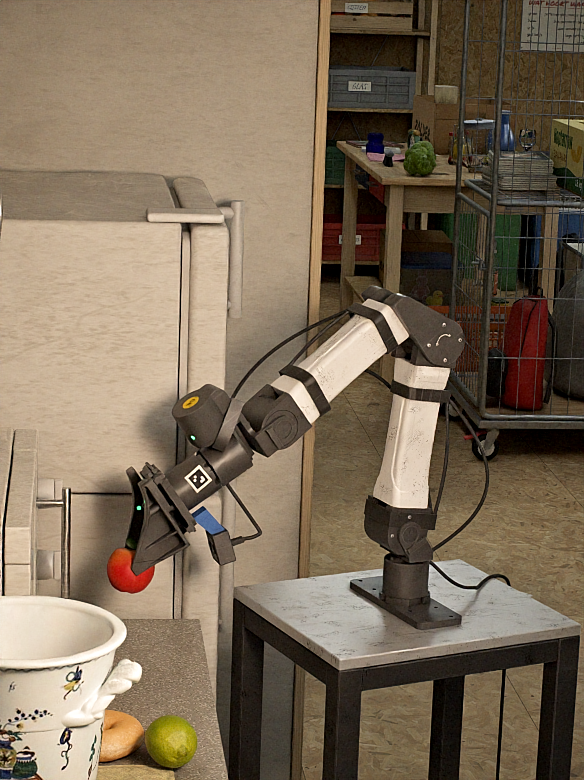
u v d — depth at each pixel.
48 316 2.671
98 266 2.664
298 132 3.266
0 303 2.661
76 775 1.963
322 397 2.617
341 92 10.712
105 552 2.750
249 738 2.862
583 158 7.225
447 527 6.483
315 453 7.359
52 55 3.199
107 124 3.232
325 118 3.260
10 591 2.243
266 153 3.268
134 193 2.949
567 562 6.157
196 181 3.153
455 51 11.175
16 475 2.440
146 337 2.691
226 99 3.243
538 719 4.892
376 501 2.753
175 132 3.246
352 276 9.801
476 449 7.321
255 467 3.382
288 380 2.627
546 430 7.836
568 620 2.744
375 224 10.891
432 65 10.723
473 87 11.230
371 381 8.599
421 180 8.323
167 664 2.591
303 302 3.329
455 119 9.259
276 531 3.410
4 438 2.607
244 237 3.295
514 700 5.011
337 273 11.361
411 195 8.394
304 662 2.659
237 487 3.386
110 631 2.009
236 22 3.217
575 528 6.522
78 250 2.656
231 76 3.235
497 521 6.571
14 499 2.337
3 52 3.190
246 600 2.802
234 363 3.339
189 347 2.705
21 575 2.240
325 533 6.370
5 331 2.670
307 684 5.071
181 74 3.227
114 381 2.700
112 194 2.929
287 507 3.403
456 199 7.750
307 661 2.650
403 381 2.702
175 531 2.551
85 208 2.770
